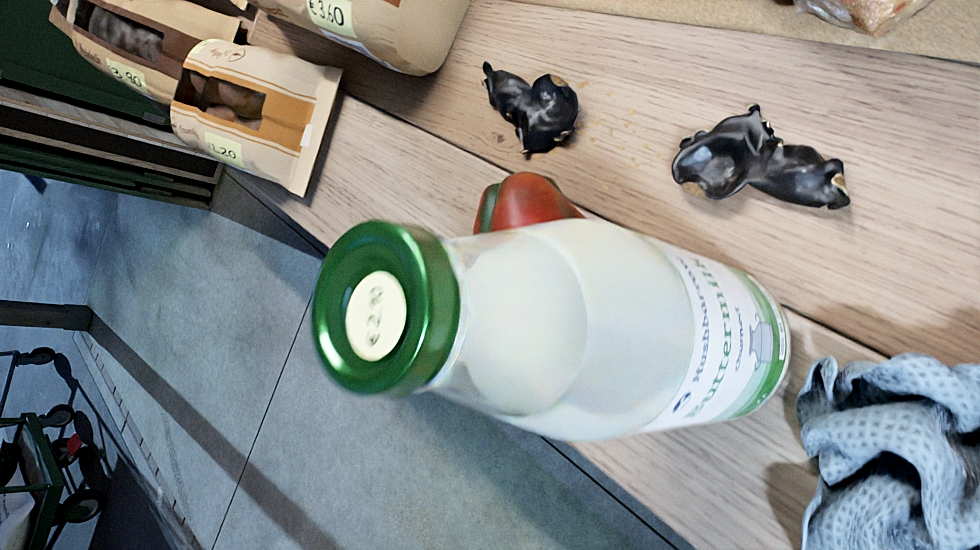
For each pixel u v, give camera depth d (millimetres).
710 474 360
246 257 2350
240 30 802
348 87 635
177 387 2566
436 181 535
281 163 647
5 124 2048
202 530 2299
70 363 3393
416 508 1637
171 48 792
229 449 2253
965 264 298
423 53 532
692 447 368
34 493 2764
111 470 2881
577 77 456
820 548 297
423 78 564
